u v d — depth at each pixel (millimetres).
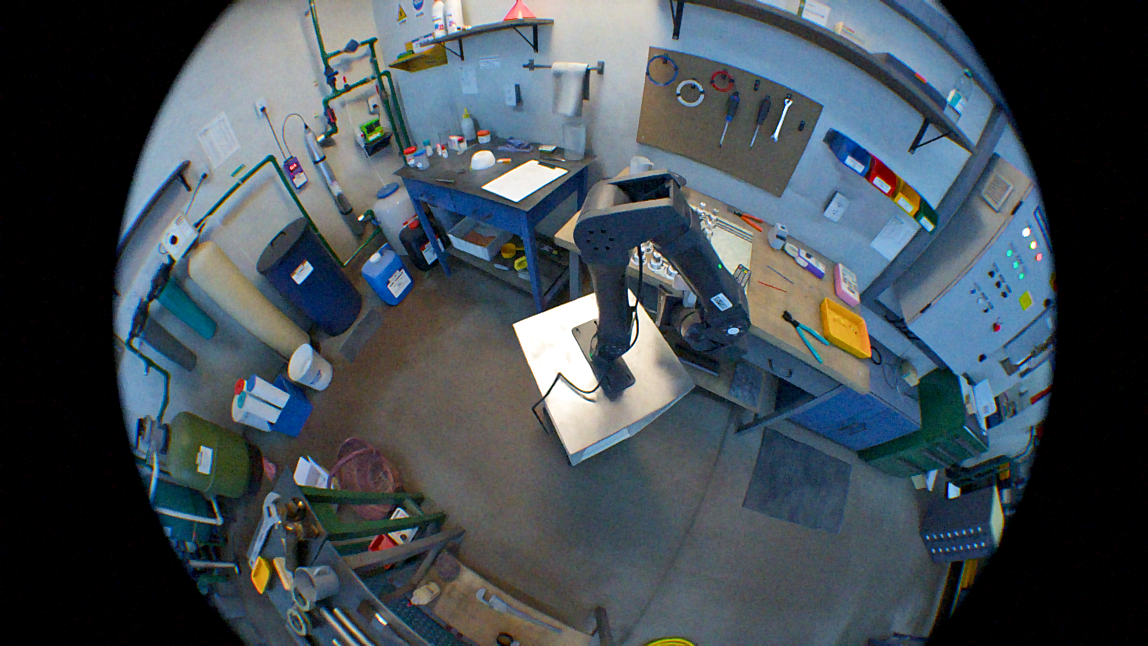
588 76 823
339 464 735
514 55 876
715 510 1063
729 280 338
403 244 1672
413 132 1566
